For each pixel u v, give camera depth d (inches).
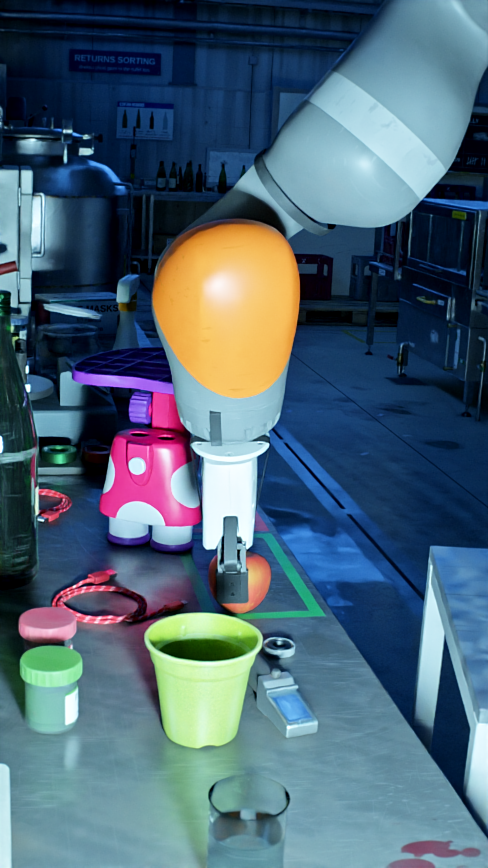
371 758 34.20
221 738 34.40
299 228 40.96
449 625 48.64
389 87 34.90
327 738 35.30
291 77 480.11
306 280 361.02
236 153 476.32
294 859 28.95
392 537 159.05
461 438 217.13
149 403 53.17
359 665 40.56
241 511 40.87
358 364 287.33
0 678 38.09
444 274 242.47
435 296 245.84
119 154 473.80
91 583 46.89
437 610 56.75
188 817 30.63
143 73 466.76
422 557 151.67
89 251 141.35
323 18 476.20
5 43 452.34
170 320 37.42
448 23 36.58
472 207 228.69
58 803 30.92
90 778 32.30
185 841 29.51
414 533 161.20
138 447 49.12
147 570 48.67
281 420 224.22
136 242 485.02
